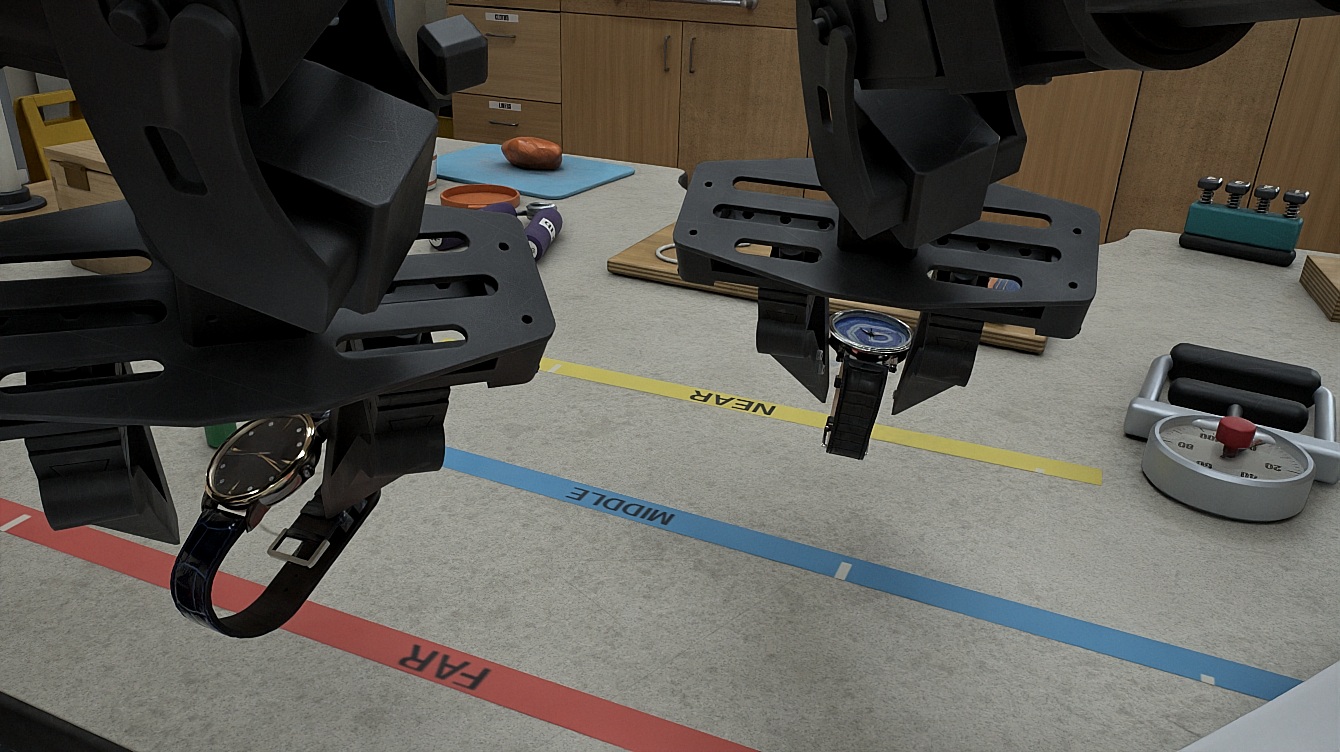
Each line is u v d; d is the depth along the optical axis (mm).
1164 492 522
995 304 344
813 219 374
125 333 226
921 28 238
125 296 231
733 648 404
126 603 419
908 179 294
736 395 618
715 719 368
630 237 912
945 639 413
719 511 497
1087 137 2869
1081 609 434
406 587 434
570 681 384
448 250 863
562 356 664
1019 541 480
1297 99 2731
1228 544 483
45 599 420
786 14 3083
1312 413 618
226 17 142
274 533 468
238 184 164
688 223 377
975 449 562
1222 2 159
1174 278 849
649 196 1047
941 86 241
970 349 378
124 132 161
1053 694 385
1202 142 2861
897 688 386
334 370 237
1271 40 2705
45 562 443
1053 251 354
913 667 397
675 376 640
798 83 3147
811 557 463
